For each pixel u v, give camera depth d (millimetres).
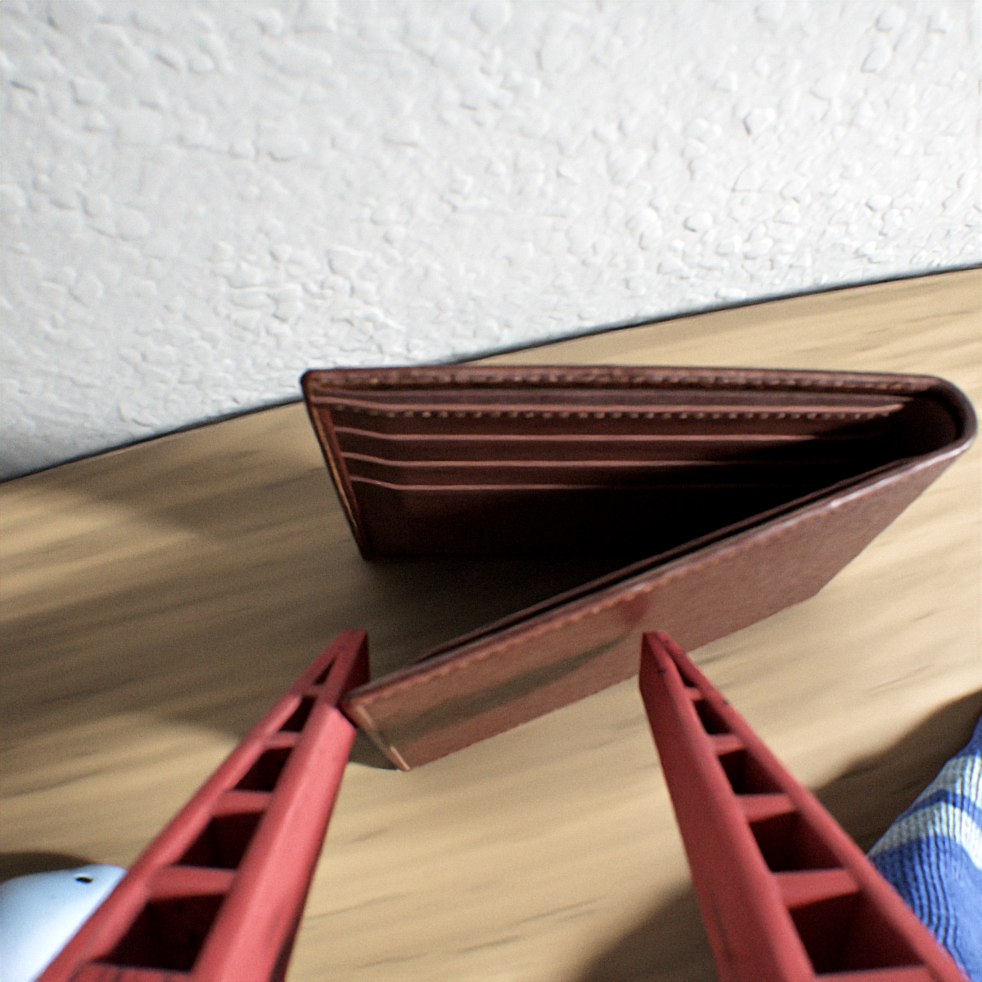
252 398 239
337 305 213
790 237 239
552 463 153
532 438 145
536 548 193
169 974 63
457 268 214
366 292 212
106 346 198
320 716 111
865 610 203
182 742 184
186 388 224
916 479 134
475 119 169
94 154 146
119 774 180
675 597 135
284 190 172
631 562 205
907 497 144
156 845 81
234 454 212
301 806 94
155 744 183
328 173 171
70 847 173
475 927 172
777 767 100
